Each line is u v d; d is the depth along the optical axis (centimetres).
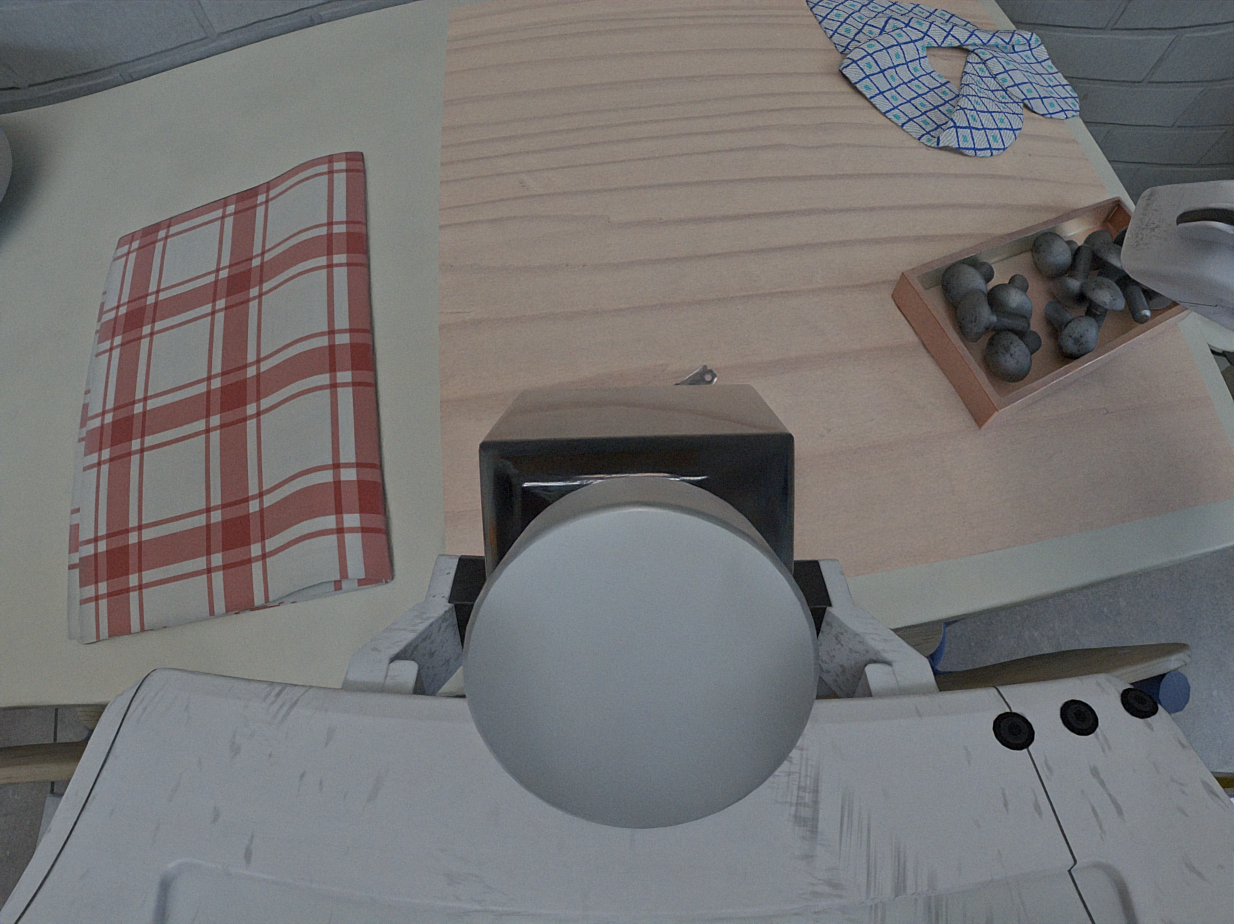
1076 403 39.8
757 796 10.1
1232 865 8.0
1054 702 11.2
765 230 44.7
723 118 48.8
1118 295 36.8
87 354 43.7
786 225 44.8
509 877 9.0
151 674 11.5
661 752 8.0
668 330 42.1
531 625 7.9
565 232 45.0
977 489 38.0
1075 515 37.1
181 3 51.7
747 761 8.0
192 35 55.0
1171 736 10.1
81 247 47.9
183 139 51.8
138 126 53.3
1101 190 46.6
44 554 38.1
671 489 8.7
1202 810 8.8
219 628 36.3
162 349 42.6
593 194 46.2
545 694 8.0
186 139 51.7
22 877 8.1
